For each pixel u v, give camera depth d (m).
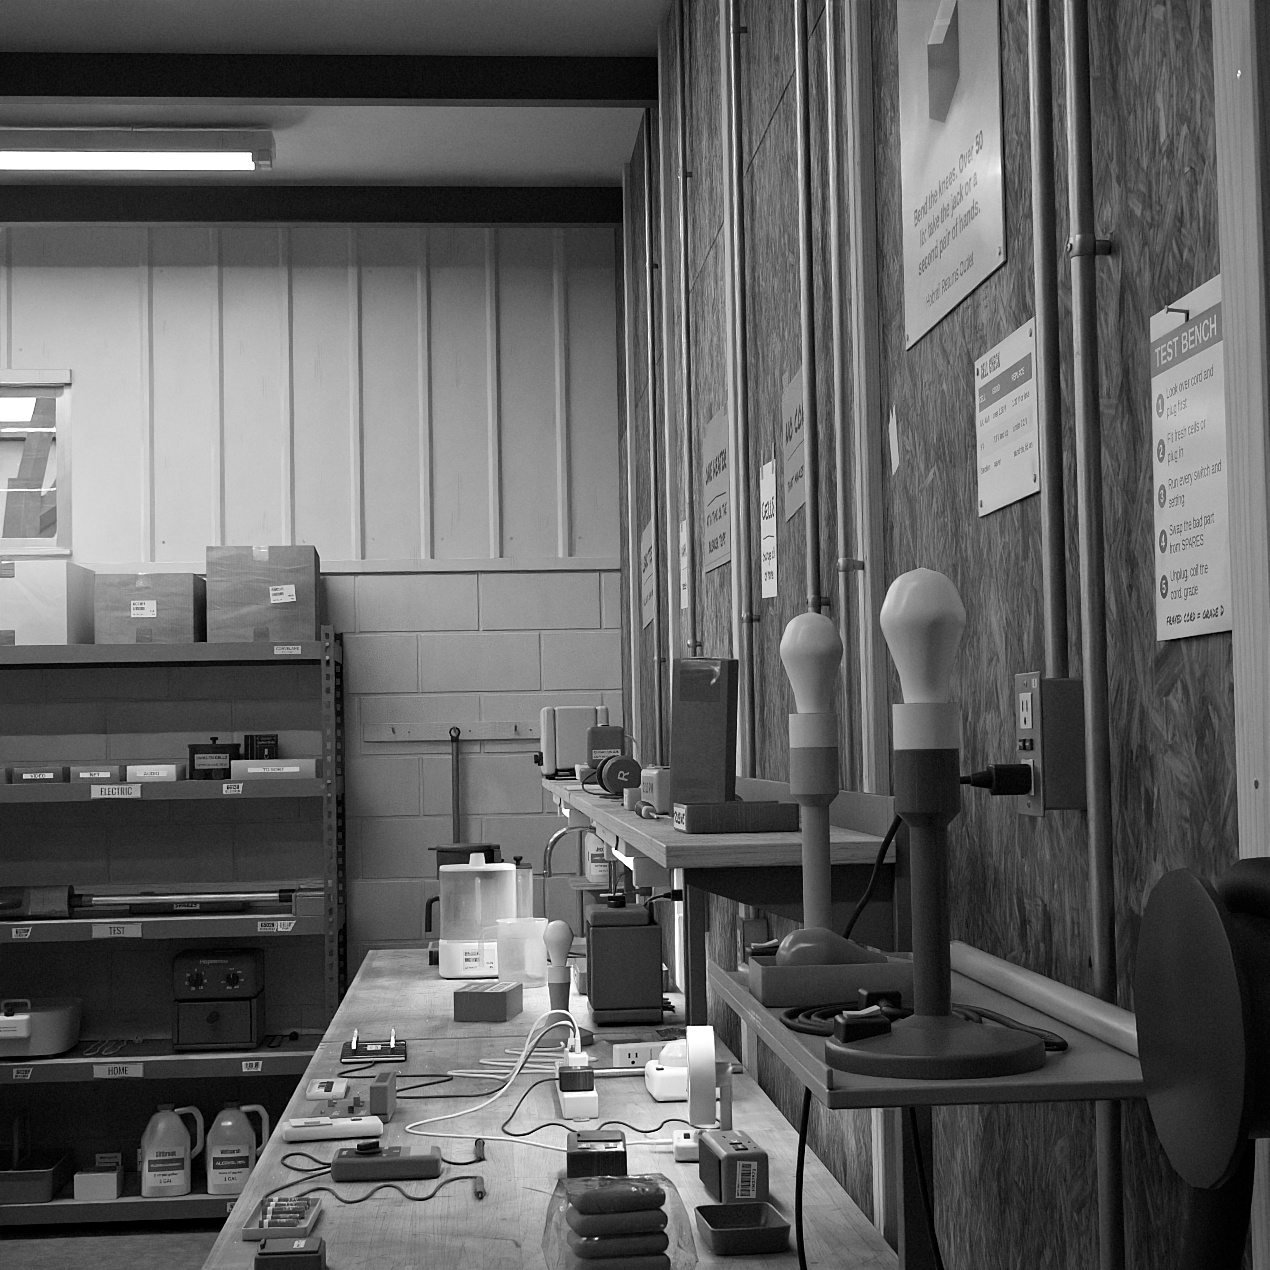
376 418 6.743
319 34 4.962
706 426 4.171
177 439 6.688
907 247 2.231
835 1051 1.274
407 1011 4.247
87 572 6.460
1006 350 1.824
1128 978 1.518
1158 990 1.130
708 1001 4.342
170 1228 6.172
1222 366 1.300
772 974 1.568
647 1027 3.943
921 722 1.287
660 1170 2.632
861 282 2.420
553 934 3.743
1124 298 1.503
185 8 4.770
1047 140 1.634
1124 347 1.505
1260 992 1.037
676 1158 2.677
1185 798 1.390
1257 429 1.203
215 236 6.714
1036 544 1.749
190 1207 6.102
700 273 4.281
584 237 6.827
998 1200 1.913
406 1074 3.437
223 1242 2.294
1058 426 1.624
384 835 6.673
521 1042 3.778
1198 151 1.346
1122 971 1.532
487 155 6.011
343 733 6.620
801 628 1.730
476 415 6.770
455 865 4.946
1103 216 1.550
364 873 6.662
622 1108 3.081
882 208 2.380
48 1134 6.543
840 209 2.446
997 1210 1.917
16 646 6.140
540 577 6.754
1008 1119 1.872
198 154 5.640
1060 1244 1.709
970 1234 2.026
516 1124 2.968
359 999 4.463
